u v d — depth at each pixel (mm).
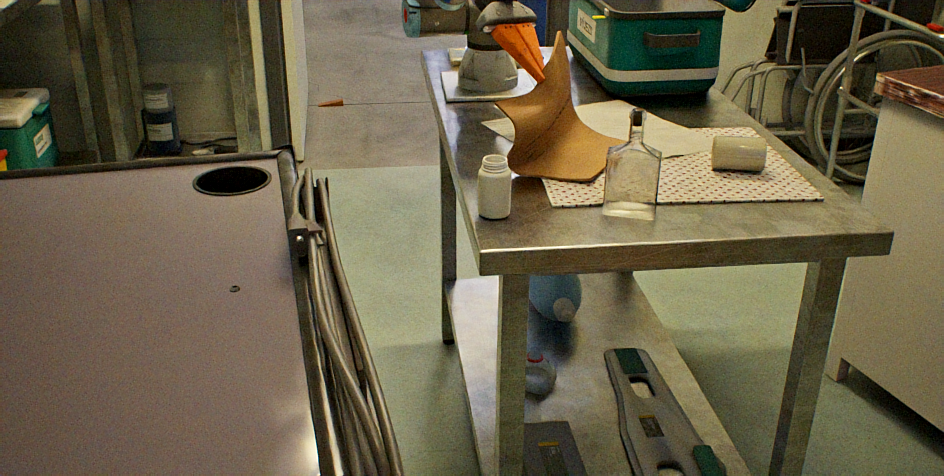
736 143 1475
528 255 1260
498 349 1397
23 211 747
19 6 2480
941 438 2157
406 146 3935
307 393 522
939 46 3335
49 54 3304
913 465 2070
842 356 2324
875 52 3382
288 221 722
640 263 1286
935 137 1953
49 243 694
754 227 1321
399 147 3924
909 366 2120
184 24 3311
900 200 2069
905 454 2104
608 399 1949
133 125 3450
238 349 563
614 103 1844
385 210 3330
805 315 1425
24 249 685
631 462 1754
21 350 562
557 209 1376
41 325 588
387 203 3387
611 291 2373
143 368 544
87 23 3272
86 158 3228
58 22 3260
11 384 529
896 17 2857
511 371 1389
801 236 1297
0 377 536
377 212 3314
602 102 1849
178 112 3448
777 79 3661
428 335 2562
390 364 2432
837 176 3523
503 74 1877
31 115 2968
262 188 791
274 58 3389
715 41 1843
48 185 796
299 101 3686
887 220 2115
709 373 2397
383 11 6376
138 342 570
